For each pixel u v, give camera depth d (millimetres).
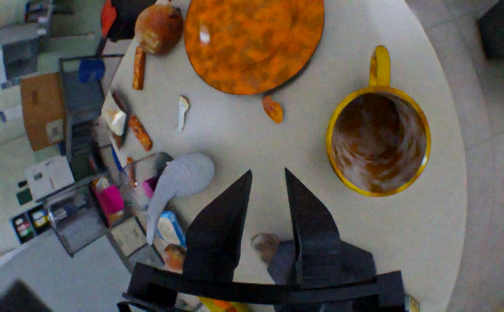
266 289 79
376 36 138
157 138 400
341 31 158
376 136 175
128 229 2531
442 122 125
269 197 291
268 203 296
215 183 345
